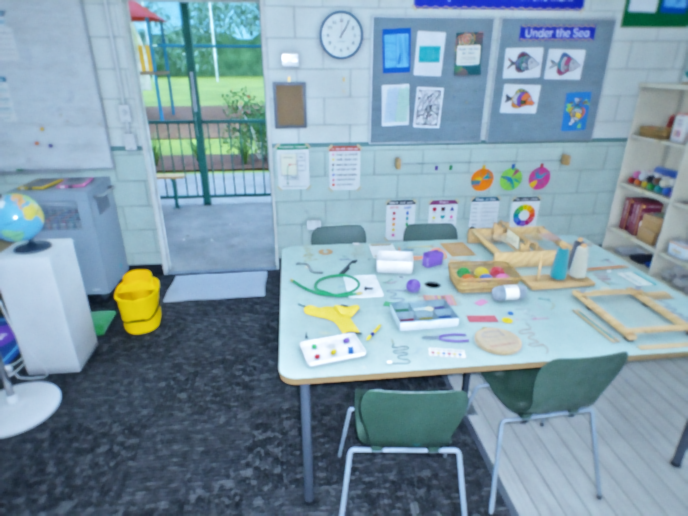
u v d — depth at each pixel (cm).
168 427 224.0
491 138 370.4
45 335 252.5
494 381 190.2
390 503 185.5
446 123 361.5
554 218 407.0
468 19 333.5
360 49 334.4
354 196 378.0
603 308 195.2
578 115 371.0
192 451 210.2
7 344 287.9
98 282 327.1
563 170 389.9
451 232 276.3
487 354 164.3
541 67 352.8
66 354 258.6
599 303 199.3
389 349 167.1
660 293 206.7
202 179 561.0
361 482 194.8
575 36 346.6
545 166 386.6
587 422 227.5
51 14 303.4
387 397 136.8
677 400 242.4
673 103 370.1
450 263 220.2
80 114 329.2
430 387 251.8
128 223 365.5
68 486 192.7
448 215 394.2
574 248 225.7
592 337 174.6
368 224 389.2
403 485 193.4
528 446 213.2
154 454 208.5
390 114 353.8
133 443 214.5
